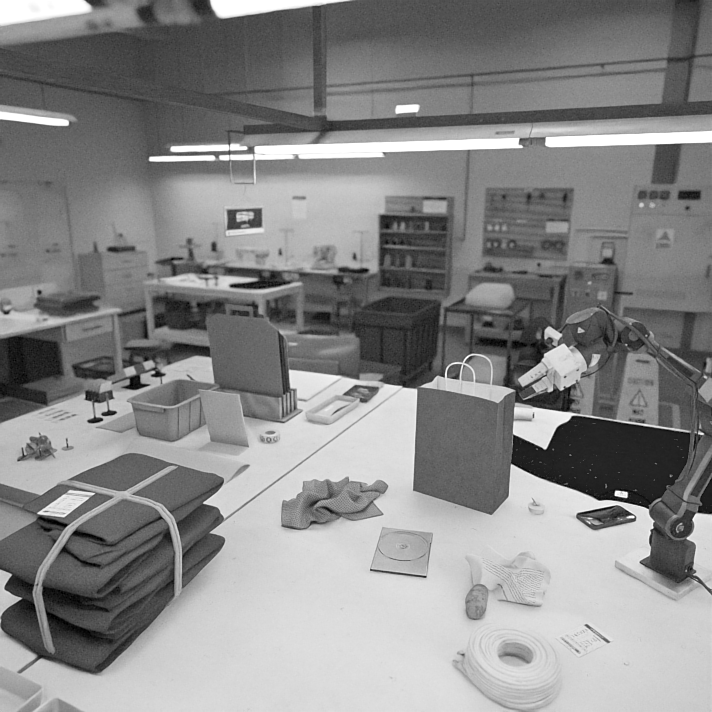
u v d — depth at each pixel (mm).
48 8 572
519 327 7161
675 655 1190
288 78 8099
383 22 7385
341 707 1064
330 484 1742
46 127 7873
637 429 2293
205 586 1385
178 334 6789
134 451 2056
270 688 1104
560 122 2099
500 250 7382
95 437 2215
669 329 6787
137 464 1430
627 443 2165
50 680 1121
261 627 1256
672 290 6469
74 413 2451
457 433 1711
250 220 2856
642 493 1805
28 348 5109
